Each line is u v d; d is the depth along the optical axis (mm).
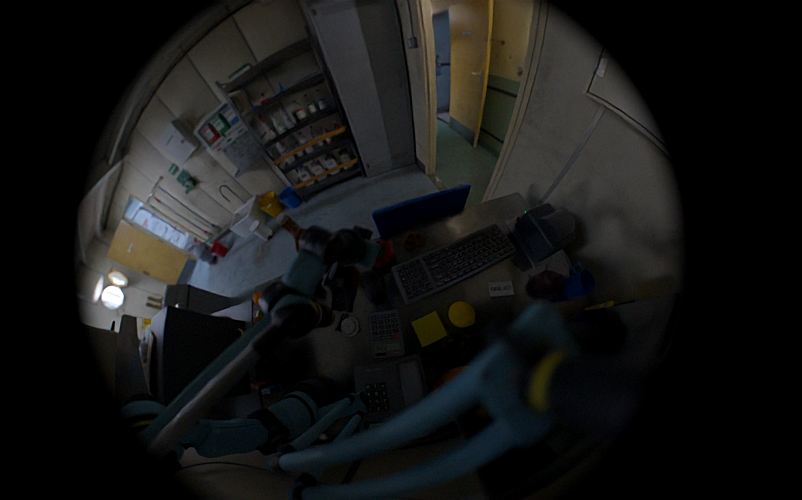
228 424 101
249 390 407
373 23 457
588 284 254
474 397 54
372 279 457
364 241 285
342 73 793
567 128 229
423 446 222
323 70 750
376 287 447
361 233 300
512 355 50
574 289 274
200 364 279
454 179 1595
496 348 57
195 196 1415
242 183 1689
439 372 341
